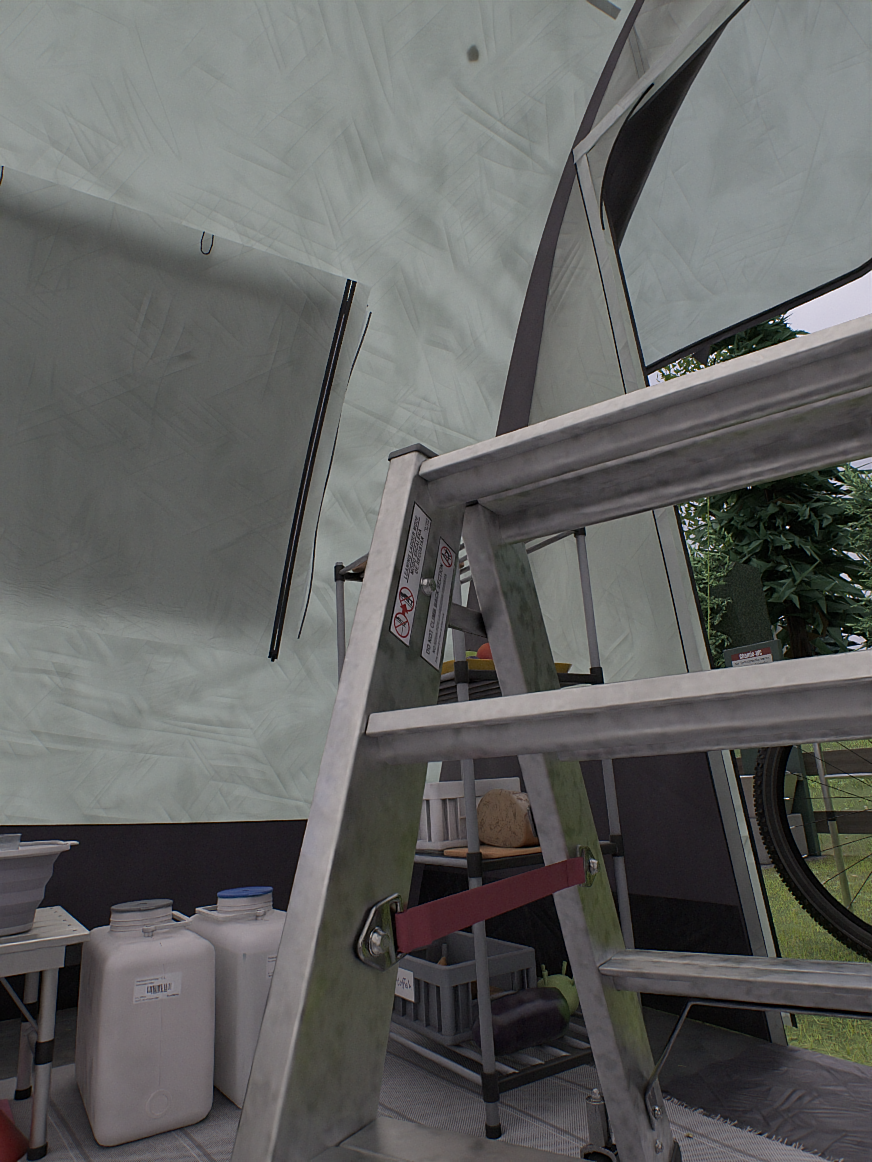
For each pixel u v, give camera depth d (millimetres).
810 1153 928
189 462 1688
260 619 1845
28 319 1510
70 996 1826
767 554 12709
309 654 1944
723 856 1395
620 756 741
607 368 1633
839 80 1630
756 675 377
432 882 2246
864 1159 908
